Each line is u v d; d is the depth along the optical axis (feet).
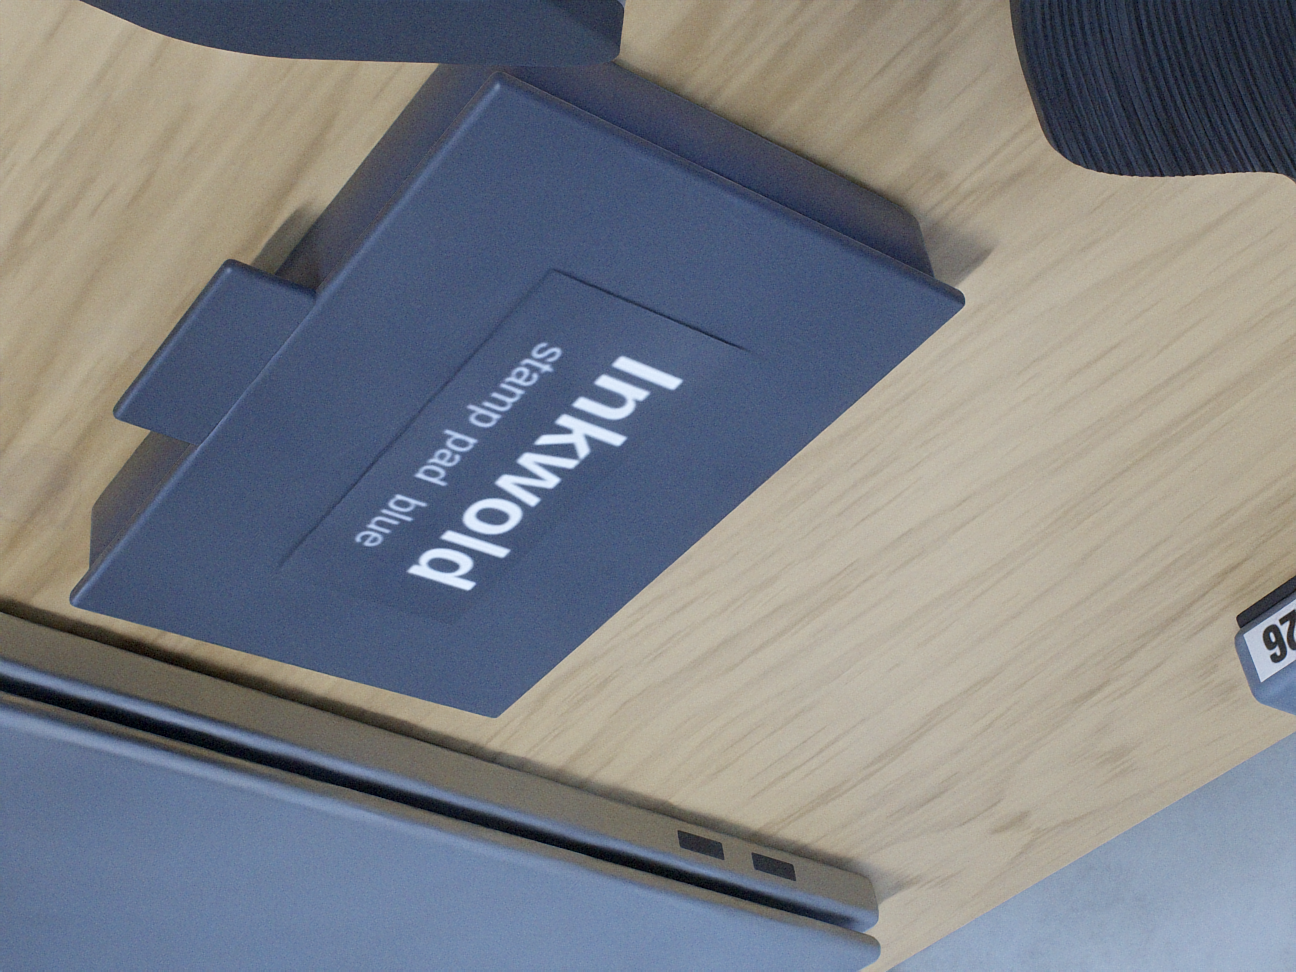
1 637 0.999
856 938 1.333
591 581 0.974
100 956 1.188
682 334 0.838
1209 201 0.902
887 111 0.833
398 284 0.794
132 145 0.794
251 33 0.276
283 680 1.111
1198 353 0.988
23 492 0.954
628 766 1.238
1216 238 0.923
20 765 1.010
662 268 0.807
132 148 0.795
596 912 1.229
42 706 0.994
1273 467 1.075
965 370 0.975
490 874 1.171
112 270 0.847
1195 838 1.446
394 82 0.786
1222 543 1.127
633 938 1.266
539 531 0.934
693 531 0.953
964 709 1.237
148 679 1.048
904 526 1.073
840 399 0.888
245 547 0.916
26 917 1.138
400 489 0.895
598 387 0.858
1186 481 1.074
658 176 0.766
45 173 0.800
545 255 0.792
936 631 1.161
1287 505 1.105
